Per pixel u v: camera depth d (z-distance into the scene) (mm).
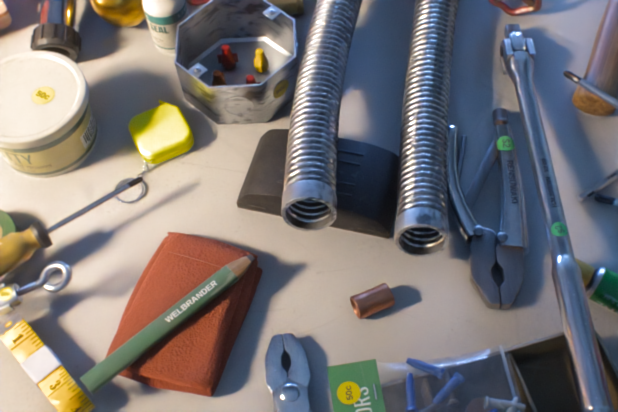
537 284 629
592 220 657
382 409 545
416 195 613
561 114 713
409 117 672
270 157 662
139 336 583
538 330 610
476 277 620
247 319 622
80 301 634
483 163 676
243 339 613
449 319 616
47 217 675
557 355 594
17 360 610
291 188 584
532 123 669
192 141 701
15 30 785
